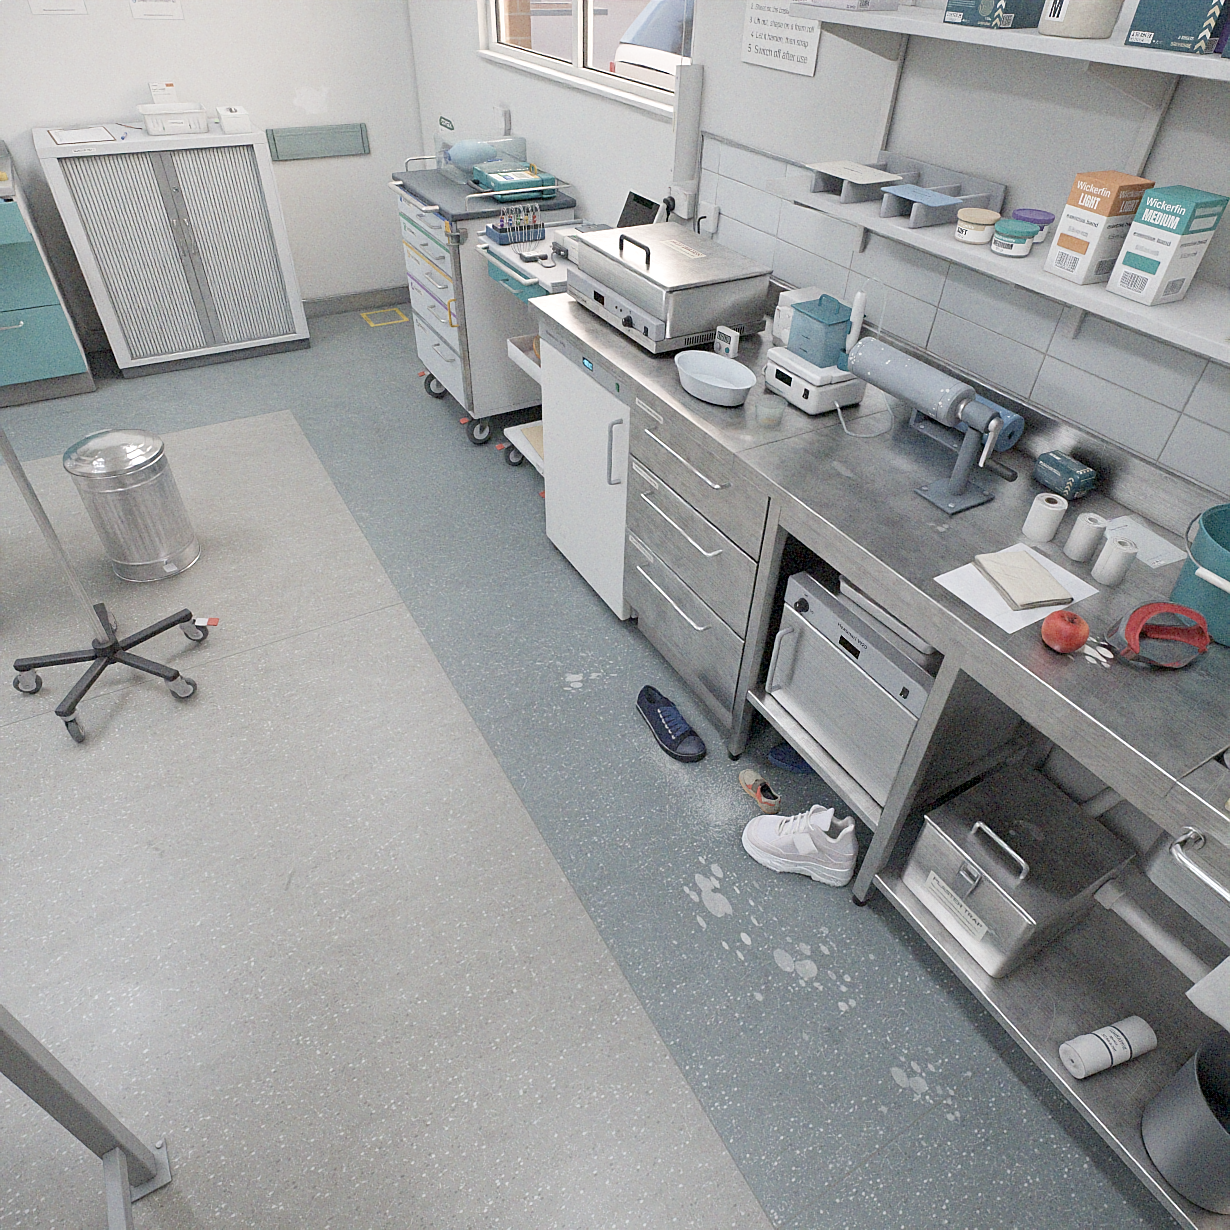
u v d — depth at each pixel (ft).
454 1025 5.593
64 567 7.071
